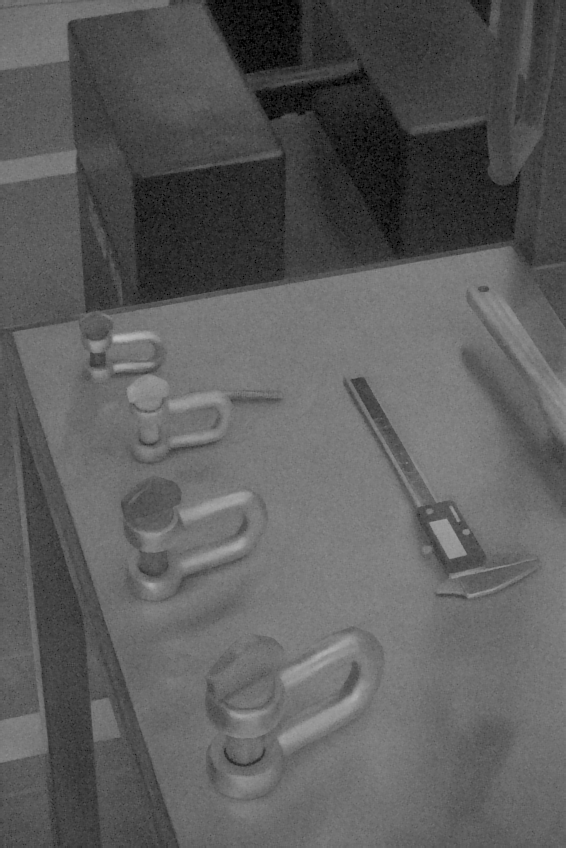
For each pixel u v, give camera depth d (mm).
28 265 2984
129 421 1492
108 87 2477
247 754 1222
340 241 2570
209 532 1406
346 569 1381
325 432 1484
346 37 2577
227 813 1226
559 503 1430
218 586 1368
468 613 1351
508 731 1276
